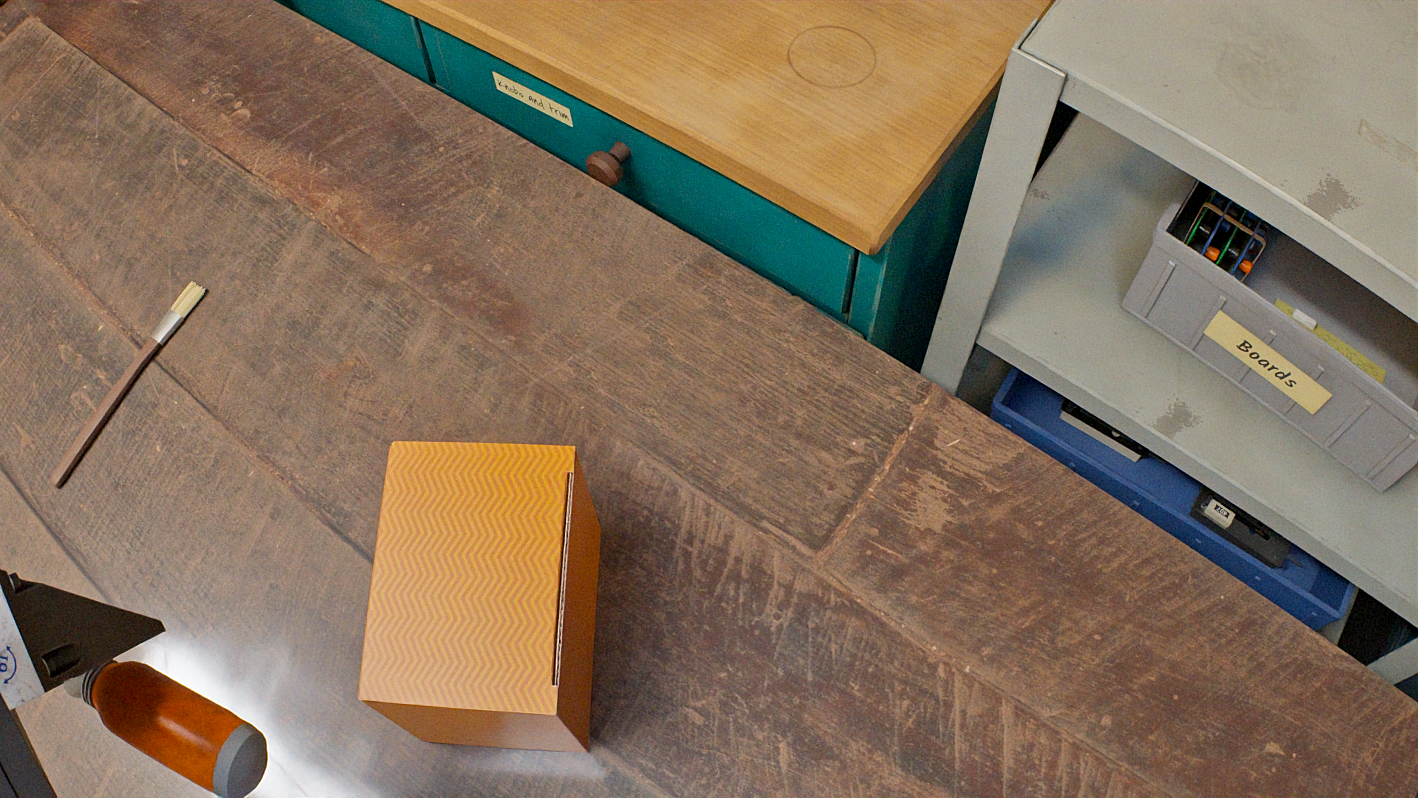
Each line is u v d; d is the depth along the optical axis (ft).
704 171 2.650
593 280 2.111
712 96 2.407
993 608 1.811
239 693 1.749
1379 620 4.092
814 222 2.341
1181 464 2.609
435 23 2.643
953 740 1.711
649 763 1.705
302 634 1.800
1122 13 1.972
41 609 0.949
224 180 2.256
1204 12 1.984
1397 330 2.692
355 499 1.914
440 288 2.110
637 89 2.420
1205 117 1.851
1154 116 1.851
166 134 2.331
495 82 2.926
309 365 2.039
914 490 1.910
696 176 2.691
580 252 2.141
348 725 1.728
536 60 2.500
